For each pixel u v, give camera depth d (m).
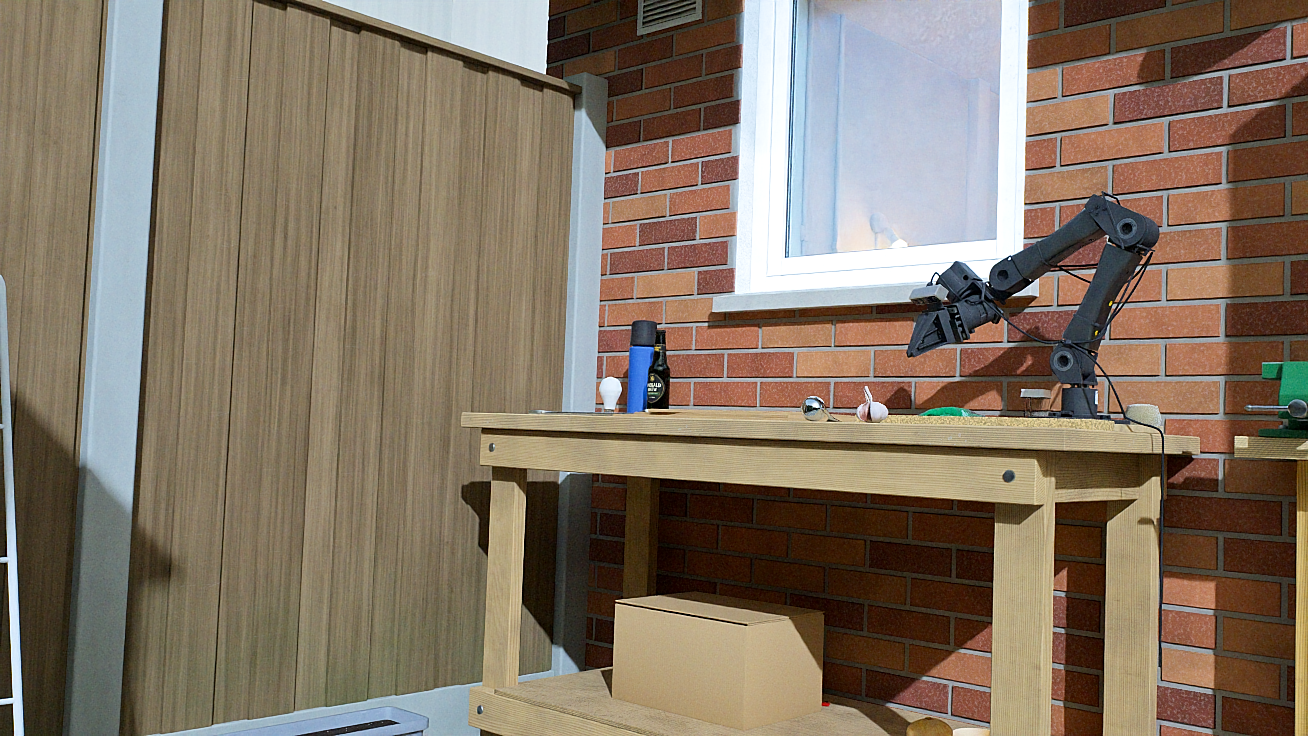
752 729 2.461
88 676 2.400
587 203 3.442
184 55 2.597
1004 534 1.975
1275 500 2.231
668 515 3.247
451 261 3.113
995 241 2.721
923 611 2.709
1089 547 2.458
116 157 2.450
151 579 2.534
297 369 2.781
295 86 2.783
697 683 2.536
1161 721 2.343
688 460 2.400
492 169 3.218
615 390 2.982
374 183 2.941
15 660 1.770
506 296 3.250
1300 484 2.064
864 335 2.857
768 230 3.167
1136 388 2.414
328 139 2.859
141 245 2.486
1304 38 2.245
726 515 3.106
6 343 1.891
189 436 2.587
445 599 3.103
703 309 3.205
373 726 2.752
